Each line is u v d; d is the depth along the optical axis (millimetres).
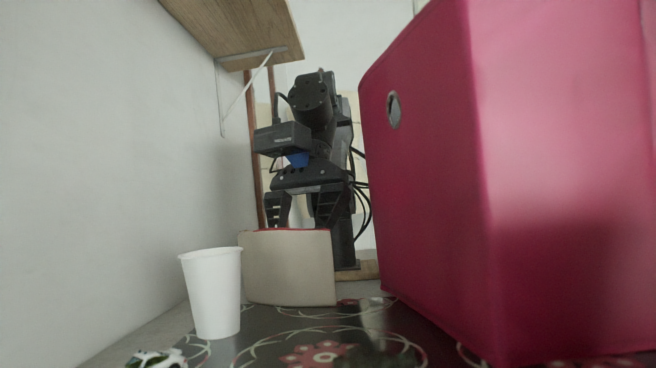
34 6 368
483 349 284
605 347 274
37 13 371
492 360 273
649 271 274
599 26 274
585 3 274
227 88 974
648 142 277
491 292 271
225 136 917
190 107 723
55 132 378
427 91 324
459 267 305
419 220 372
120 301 453
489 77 270
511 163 269
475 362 285
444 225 316
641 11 279
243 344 372
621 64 276
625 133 275
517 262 268
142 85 555
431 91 317
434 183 327
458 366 282
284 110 1903
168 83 640
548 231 269
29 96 351
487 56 270
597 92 275
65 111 395
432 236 345
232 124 985
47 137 368
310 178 543
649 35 279
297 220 1955
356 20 2050
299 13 2108
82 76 427
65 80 400
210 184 785
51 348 347
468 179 280
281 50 865
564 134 271
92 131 434
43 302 343
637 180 274
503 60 270
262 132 517
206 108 808
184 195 657
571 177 270
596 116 274
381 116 438
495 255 269
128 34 531
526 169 269
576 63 273
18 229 326
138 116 535
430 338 340
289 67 2120
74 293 382
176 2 633
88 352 393
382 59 411
